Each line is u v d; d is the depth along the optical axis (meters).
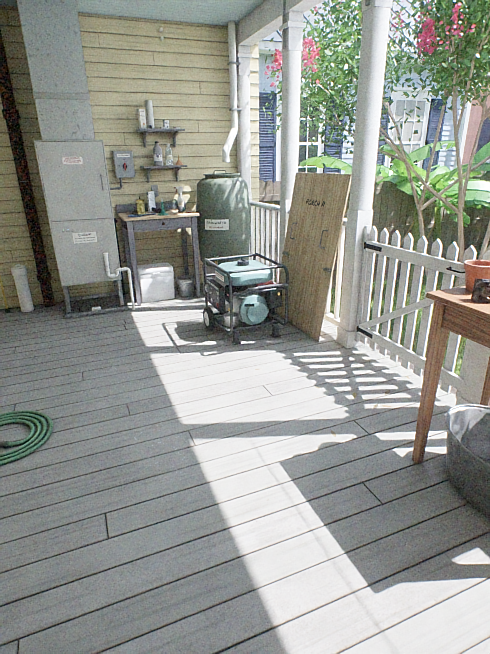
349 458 1.979
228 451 2.048
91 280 3.870
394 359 2.783
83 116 3.458
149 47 3.877
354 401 2.441
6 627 1.290
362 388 2.576
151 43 3.874
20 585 1.418
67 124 3.435
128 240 3.950
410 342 2.618
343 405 2.404
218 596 1.366
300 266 3.471
